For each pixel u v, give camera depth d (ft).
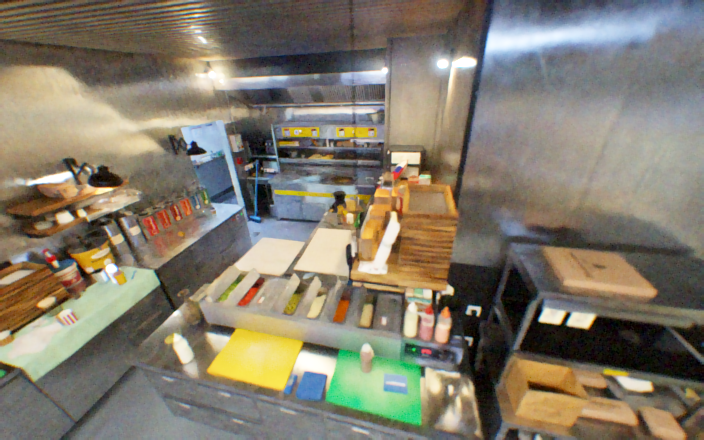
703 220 3.943
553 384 4.622
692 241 4.115
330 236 9.703
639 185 3.922
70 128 7.989
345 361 5.271
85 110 8.320
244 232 13.049
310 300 5.662
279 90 15.352
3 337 6.073
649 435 4.065
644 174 3.840
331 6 4.996
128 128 9.619
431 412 4.283
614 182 3.980
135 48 8.678
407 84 9.212
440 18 6.244
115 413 7.220
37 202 7.152
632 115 3.550
